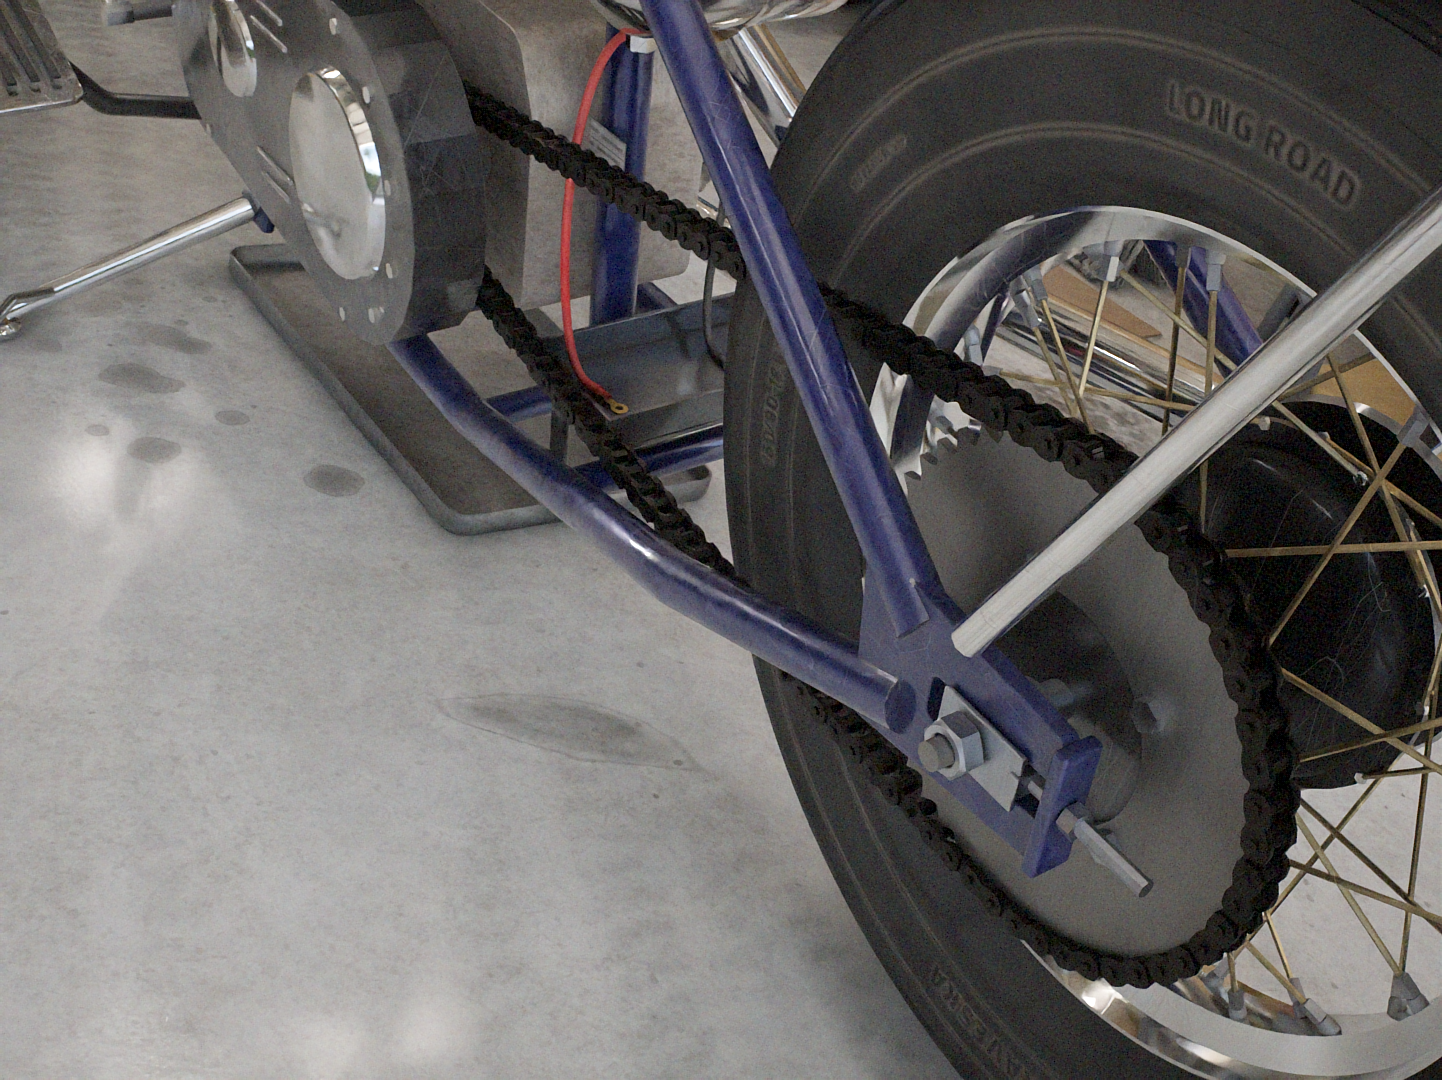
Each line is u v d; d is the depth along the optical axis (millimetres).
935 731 695
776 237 752
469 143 1008
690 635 1264
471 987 923
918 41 727
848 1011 984
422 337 1206
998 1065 888
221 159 1767
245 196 1375
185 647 1096
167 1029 844
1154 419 1029
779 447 912
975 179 727
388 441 1339
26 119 1724
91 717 1017
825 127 797
